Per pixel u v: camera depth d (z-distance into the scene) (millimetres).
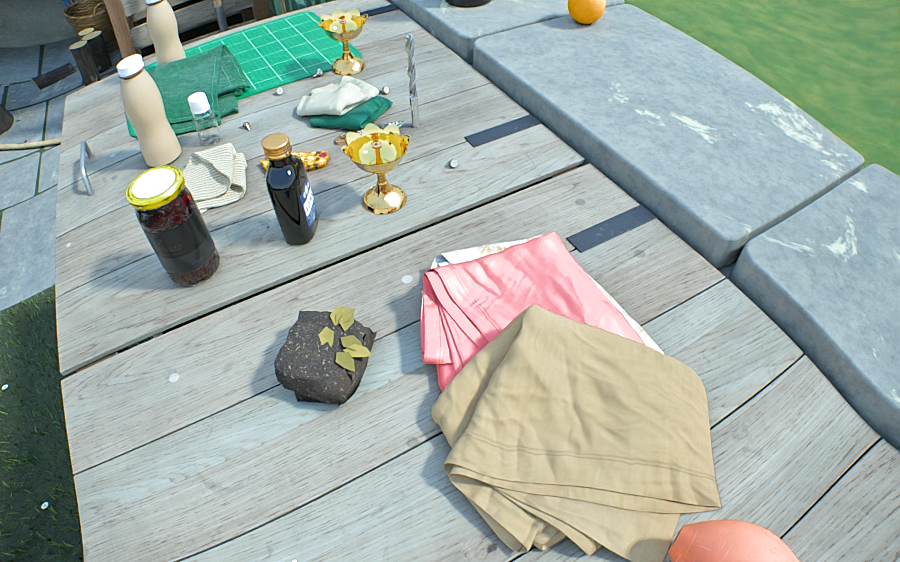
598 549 447
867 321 556
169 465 501
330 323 564
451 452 479
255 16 2447
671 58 954
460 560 445
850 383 530
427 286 594
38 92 2829
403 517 470
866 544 427
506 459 478
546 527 450
